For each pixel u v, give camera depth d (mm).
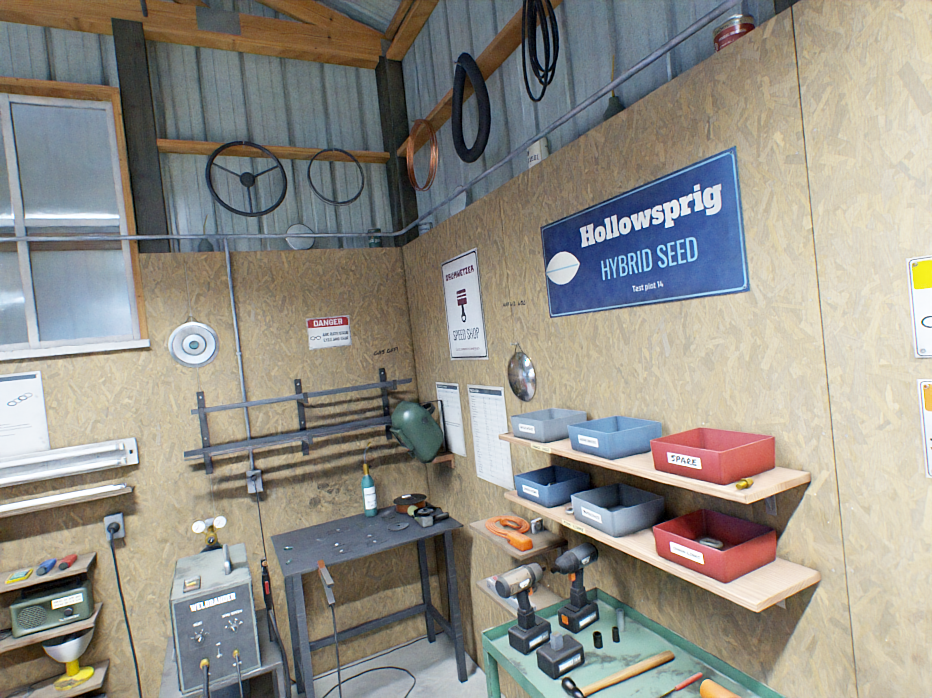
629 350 1587
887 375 986
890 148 944
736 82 1191
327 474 3025
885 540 1019
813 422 1118
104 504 2555
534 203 1947
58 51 2642
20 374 2425
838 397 1068
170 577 2667
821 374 1093
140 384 2635
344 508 3062
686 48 1455
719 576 1135
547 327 1957
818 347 1093
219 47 2949
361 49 3244
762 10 1257
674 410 1455
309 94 3182
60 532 2476
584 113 1852
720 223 1264
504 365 2276
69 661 2358
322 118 3212
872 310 997
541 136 1836
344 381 3085
